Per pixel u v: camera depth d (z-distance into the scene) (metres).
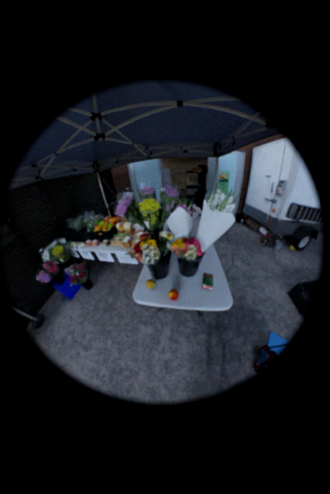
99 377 0.510
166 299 0.638
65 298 1.306
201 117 0.843
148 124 1.058
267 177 1.559
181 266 0.724
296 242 1.456
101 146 1.436
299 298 0.699
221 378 0.463
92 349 0.744
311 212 1.024
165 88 0.533
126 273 1.787
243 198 2.836
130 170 3.039
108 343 0.828
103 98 0.568
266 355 0.425
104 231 1.271
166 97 0.648
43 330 0.780
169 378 0.543
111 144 1.429
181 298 0.631
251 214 2.404
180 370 0.597
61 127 0.626
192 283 0.721
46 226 1.327
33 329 0.739
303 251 1.450
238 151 2.103
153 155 1.734
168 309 1.184
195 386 0.454
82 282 1.405
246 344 0.651
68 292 1.270
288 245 1.756
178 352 0.748
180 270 0.780
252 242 2.112
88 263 2.104
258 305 0.959
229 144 1.044
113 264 2.022
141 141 1.451
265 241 1.888
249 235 2.387
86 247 1.340
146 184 3.290
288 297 0.868
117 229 1.401
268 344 0.556
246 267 1.540
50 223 1.403
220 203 0.475
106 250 1.229
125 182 3.232
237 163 2.340
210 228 0.529
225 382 0.424
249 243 2.097
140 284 0.762
